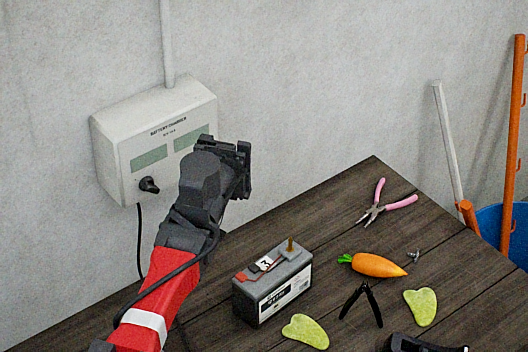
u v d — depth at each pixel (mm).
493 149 2515
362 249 1946
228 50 1702
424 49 2073
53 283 1743
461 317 1811
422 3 1980
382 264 1860
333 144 2052
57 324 1802
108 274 1825
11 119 1483
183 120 1592
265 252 1942
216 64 1703
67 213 1670
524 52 2278
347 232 1983
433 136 2289
